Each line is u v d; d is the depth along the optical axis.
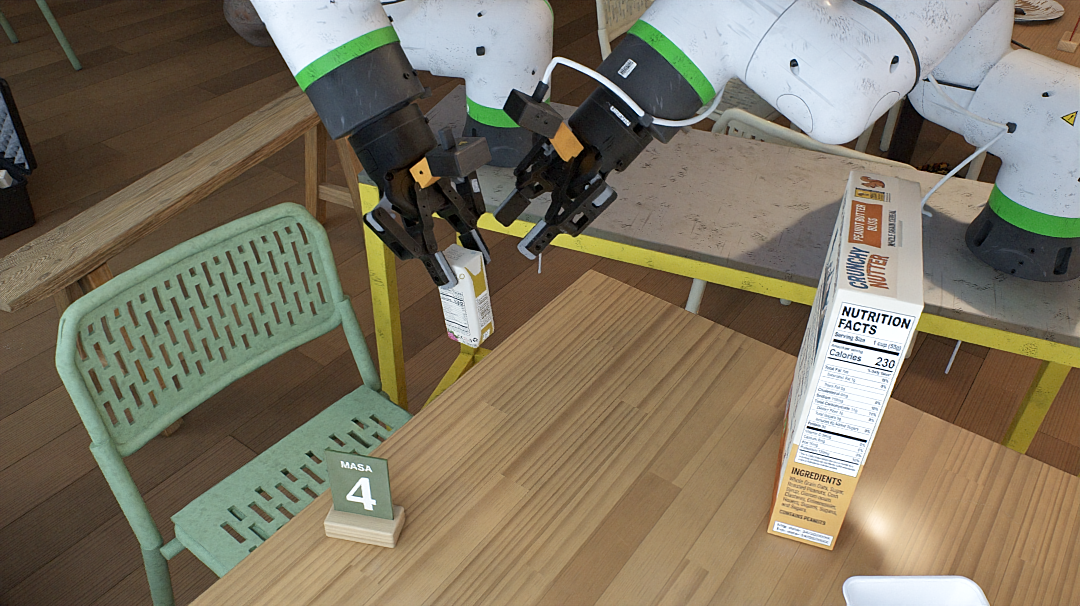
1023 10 2.098
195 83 3.422
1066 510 0.909
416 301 2.372
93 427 1.149
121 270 2.442
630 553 0.848
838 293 0.688
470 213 0.874
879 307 0.684
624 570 0.832
